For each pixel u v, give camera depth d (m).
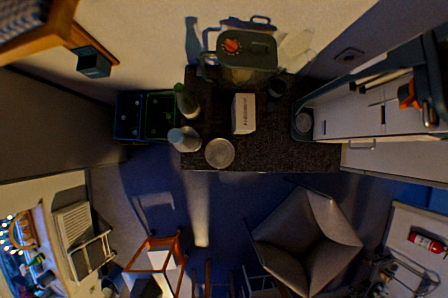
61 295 0.895
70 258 0.953
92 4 0.226
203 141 0.582
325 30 0.305
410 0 0.141
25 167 0.453
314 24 0.295
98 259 1.232
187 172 1.490
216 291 1.617
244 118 0.448
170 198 1.503
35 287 0.678
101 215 1.488
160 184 1.489
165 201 1.503
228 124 0.581
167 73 0.634
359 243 0.860
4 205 0.565
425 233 1.100
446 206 1.360
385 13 0.194
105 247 1.519
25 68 0.380
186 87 0.564
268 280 1.634
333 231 0.915
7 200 0.589
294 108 0.555
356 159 0.562
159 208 1.507
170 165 1.479
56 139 0.626
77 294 1.031
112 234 1.509
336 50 0.373
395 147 0.378
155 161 1.470
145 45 0.418
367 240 1.675
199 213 1.526
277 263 0.878
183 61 0.538
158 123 1.136
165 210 1.511
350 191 1.590
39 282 0.765
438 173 0.238
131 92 0.846
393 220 1.589
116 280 1.342
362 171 0.527
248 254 1.588
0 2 0.068
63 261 0.955
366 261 1.566
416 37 0.121
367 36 0.278
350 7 0.215
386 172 0.412
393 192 1.639
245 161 0.594
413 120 0.196
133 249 1.532
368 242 1.680
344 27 0.276
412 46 0.131
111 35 0.344
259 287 1.638
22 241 0.755
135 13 0.281
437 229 0.969
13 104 0.378
